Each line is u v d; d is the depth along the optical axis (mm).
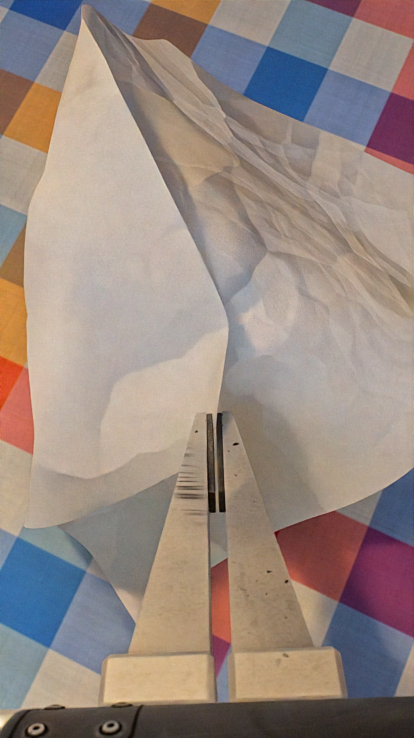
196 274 195
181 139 231
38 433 210
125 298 194
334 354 226
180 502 172
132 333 199
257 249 208
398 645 271
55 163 185
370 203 313
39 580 282
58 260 189
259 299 210
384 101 332
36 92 340
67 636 276
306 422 235
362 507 285
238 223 208
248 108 325
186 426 212
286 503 260
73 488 215
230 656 135
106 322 196
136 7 350
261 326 214
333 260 239
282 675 130
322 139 325
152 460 214
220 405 237
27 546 285
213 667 133
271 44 342
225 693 269
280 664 132
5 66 344
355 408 232
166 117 236
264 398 231
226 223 207
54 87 340
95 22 219
